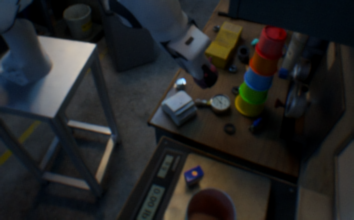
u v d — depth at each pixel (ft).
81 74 3.349
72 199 4.342
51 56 3.484
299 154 2.407
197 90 3.074
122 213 1.847
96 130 5.108
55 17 8.993
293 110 2.060
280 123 2.709
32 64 3.014
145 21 1.613
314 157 2.001
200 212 1.730
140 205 1.850
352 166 1.247
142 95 6.452
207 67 2.011
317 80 2.663
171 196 1.839
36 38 3.007
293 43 2.992
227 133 2.611
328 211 1.265
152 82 6.815
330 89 2.121
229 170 2.016
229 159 2.495
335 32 1.329
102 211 4.217
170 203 1.793
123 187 4.591
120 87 6.625
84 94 6.368
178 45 1.740
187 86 3.120
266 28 2.312
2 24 2.479
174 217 1.714
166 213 1.734
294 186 2.040
